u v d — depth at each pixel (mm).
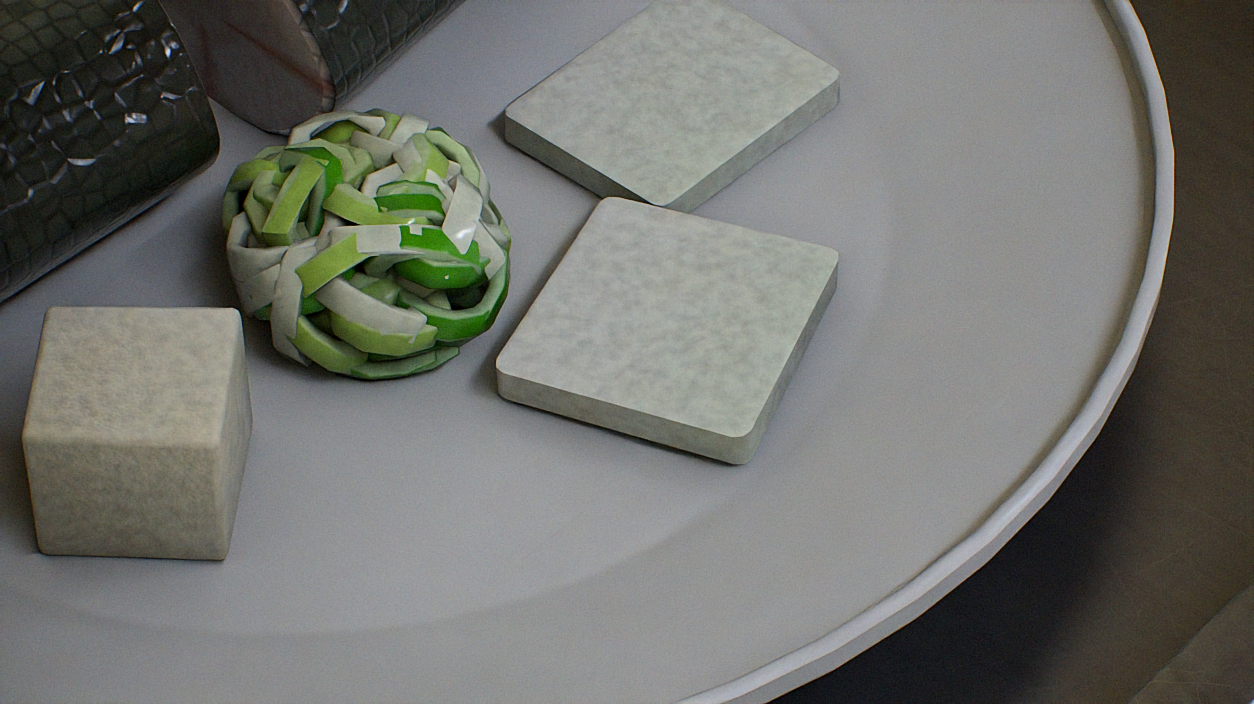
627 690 422
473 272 469
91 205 468
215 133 480
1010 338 468
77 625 440
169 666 432
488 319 472
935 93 508
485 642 436
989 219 488
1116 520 468
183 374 443
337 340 468
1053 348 463
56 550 449
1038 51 506
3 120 462
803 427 467
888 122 508
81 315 450
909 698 446
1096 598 458
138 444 435
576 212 496
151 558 450
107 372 443
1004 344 467
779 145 505
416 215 468
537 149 501
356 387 472
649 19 516
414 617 443
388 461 462
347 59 488
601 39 513
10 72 465
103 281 485
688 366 466
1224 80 531
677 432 460
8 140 462
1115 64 500
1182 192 513
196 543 447
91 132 468
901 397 465
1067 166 489
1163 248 468
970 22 514
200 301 483
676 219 487
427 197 470
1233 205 511
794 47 513
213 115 479
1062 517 468
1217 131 522
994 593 459
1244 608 428
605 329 471
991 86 505
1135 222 478
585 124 500
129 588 446
